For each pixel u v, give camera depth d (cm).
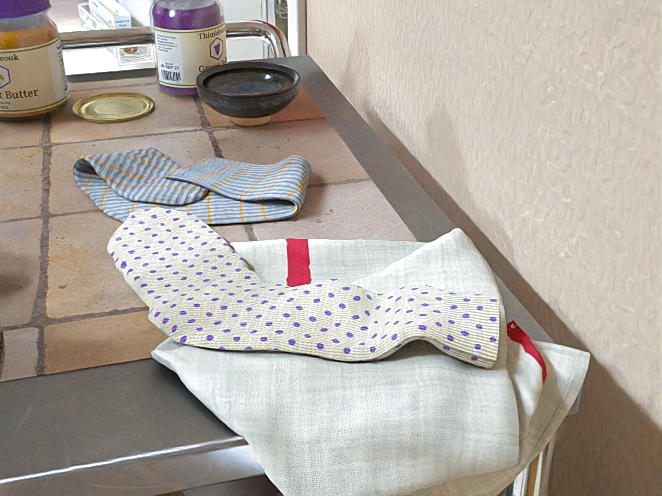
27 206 64.9
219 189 65.2
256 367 45.8
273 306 49.6
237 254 56.6
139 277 54.5
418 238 60.7
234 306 50.1
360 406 43.2
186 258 56.4
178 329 48.2
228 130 78.2
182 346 48.7
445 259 53.7
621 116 53.1
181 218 61.0
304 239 58.7
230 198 65.2
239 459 43.3
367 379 44.5
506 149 69.1
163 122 79.9
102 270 56.8
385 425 42.8
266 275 55.8
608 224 56.1
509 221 70.2
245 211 63.3
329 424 43.0
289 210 63.1
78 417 44.2
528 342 48.0
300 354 46.9
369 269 56.0
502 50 67.5
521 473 50.9
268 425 42.8
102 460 41.5
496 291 52.3
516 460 42.8
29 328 51.0
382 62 96.3
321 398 43.8
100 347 49.4
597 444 61.1
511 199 69.4
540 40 61.5
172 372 47.5
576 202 59.6
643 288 53.2
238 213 63.0
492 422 43.1
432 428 42.8
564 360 48.0
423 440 42.9
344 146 75.0
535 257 66.6
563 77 59.1
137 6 258.6
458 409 43.1
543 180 63.8
